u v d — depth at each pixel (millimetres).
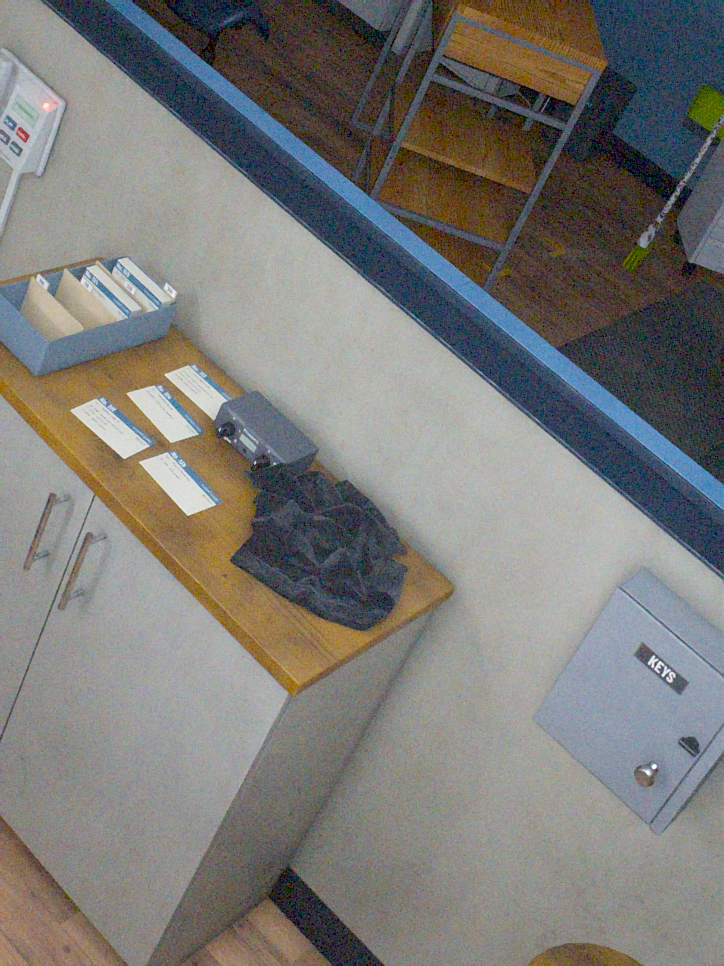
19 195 2918
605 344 5190
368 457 2509
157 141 2682
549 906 2432
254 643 2150
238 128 2676
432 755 2526
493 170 4865
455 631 2459
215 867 2389
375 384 2479
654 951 2327
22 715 2516
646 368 5169
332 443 2550
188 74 2734
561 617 2336
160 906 2387
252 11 4849
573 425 2320
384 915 2648
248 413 2494
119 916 2453
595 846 2362
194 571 2213
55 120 2805
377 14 6481
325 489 2464
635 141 6572
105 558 2327
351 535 2382
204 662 2234
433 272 2496
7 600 2489
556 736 2269
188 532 2278
